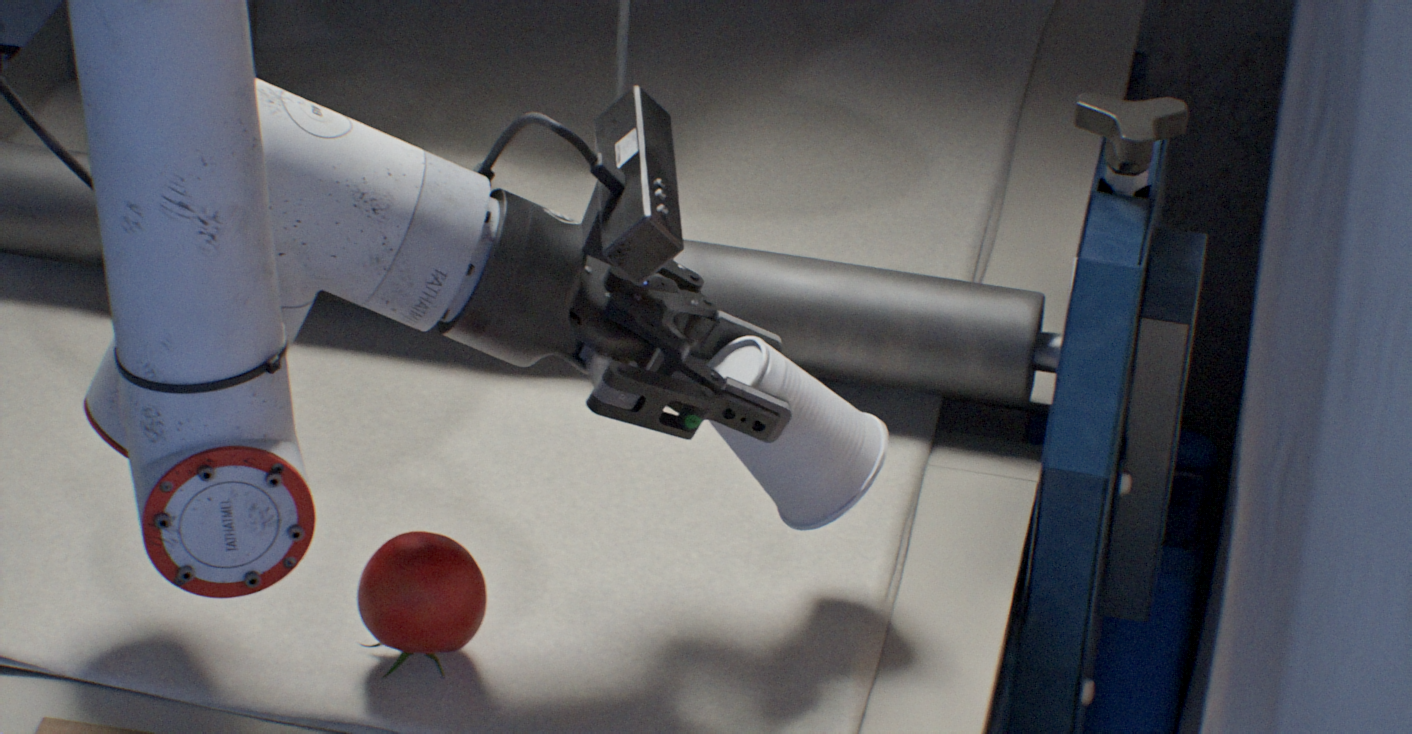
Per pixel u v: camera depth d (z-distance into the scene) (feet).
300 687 5.618
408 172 5.399
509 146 7.222
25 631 5.679
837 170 7.232
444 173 5.439
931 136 7.384
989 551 6.076
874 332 6.308
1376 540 2.168
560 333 5.481
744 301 6.341
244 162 4.938
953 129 7.420
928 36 7.804
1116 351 5.887
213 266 4.971
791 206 7.088
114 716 5.534
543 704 5.618
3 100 7.318
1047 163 7.326
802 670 5.738
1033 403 6.517
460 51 7.605
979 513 6.176
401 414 6.328
